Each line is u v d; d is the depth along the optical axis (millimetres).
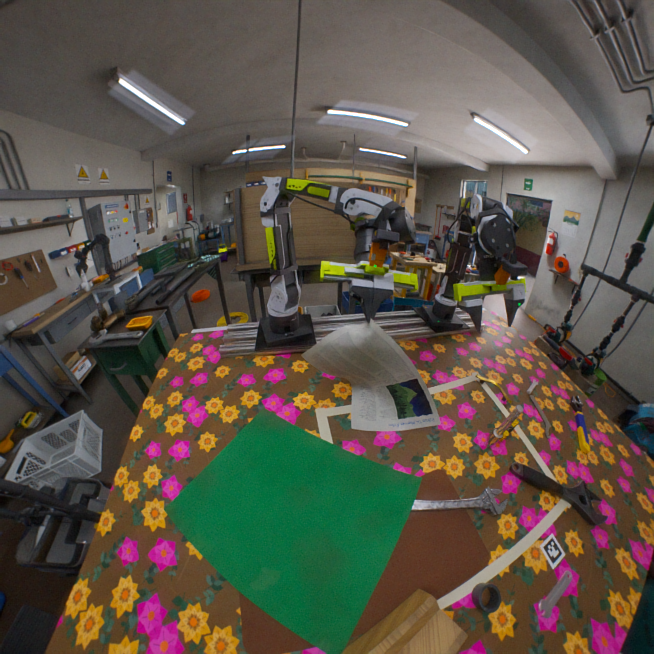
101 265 1485
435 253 5204
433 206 5068
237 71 794
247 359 618
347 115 1884
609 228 969
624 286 626
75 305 879
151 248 2492
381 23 412
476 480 294
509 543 158
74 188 817
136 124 976
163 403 432
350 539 227
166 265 2698
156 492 233
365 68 889
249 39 492
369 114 1805
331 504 286
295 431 425
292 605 121
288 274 575
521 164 1954
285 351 647
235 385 526
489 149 1983
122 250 1692
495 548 161
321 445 399
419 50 577
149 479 250
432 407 387
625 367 936
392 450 388
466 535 198
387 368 416
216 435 390
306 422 449
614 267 1020
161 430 362
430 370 596
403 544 210
